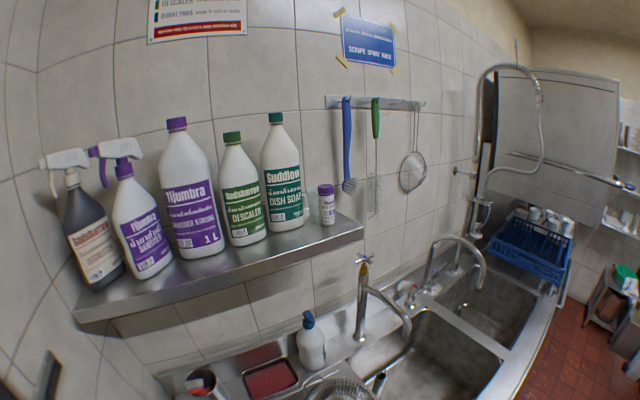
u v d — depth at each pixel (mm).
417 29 608
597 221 522
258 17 392
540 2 782
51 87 210
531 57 1370
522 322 819
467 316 1074
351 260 755
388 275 898
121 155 278
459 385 715
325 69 512
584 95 460
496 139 920
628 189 732
